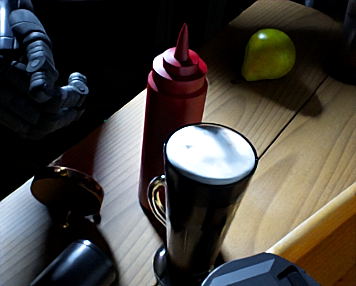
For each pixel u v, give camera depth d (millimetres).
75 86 462
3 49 439
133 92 2058
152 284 531
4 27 455
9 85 450
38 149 1779
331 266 558
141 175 578
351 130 742
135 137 683
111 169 637
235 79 800
